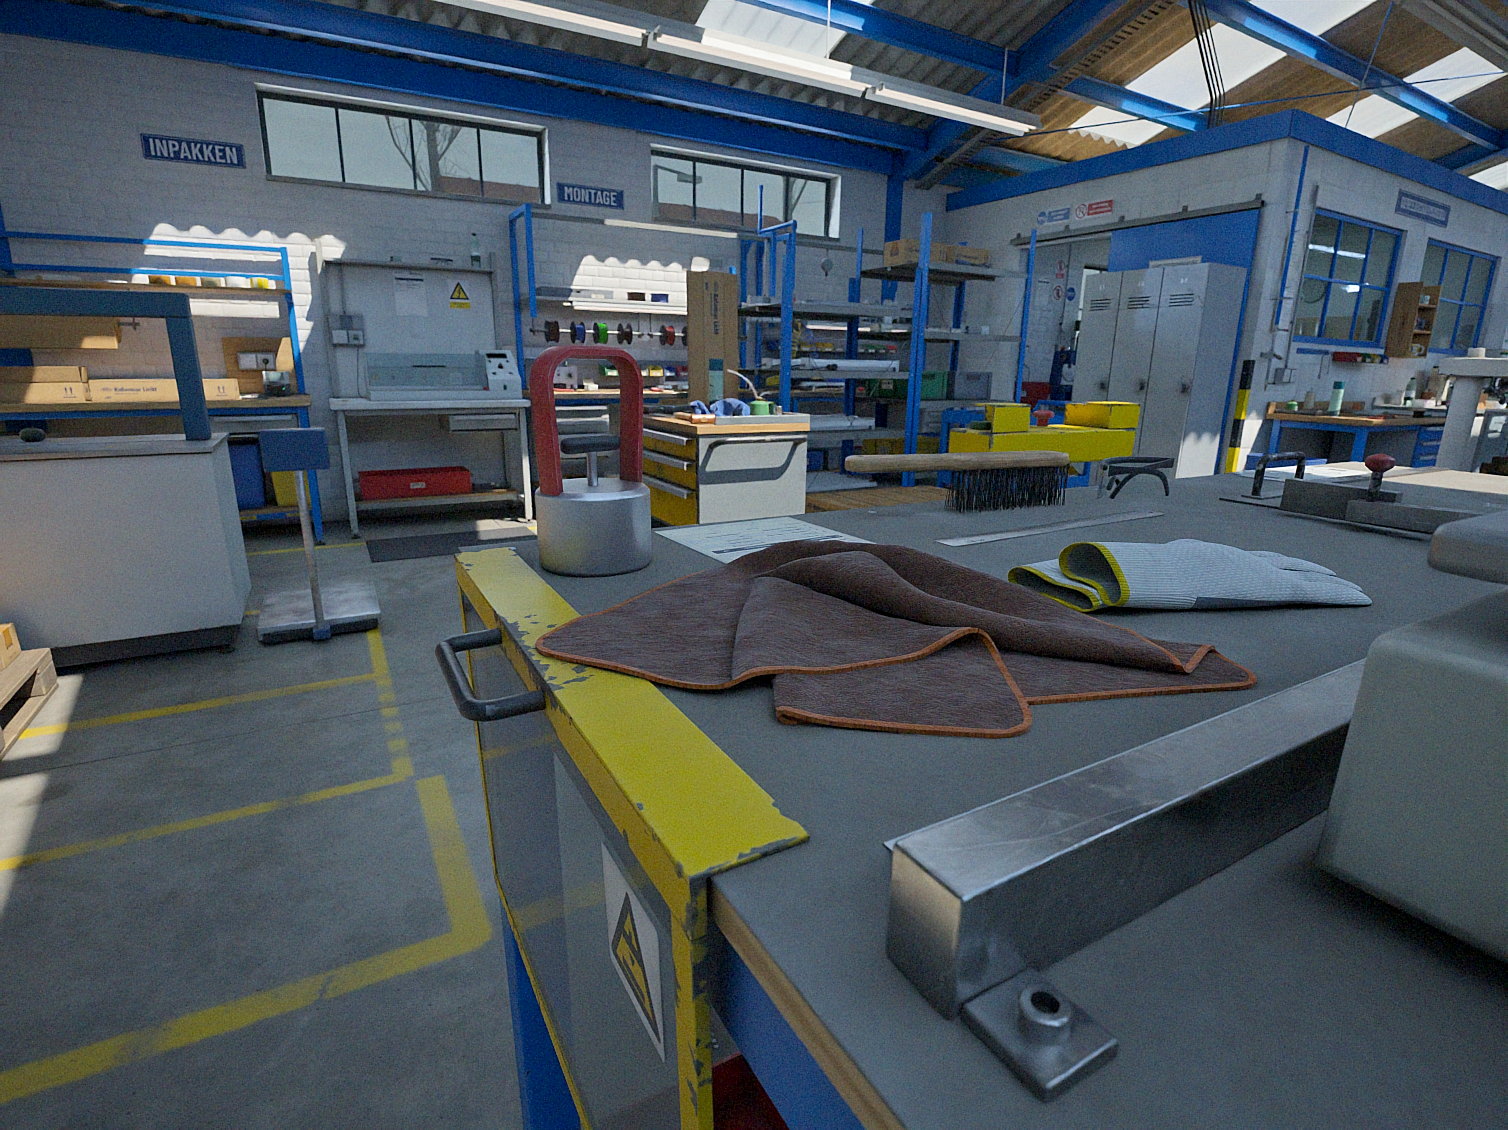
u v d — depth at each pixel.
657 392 5.489
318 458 2.816
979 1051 0.167
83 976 1.344
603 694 0.339
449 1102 1.136
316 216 4.804
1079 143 7.101
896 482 7.469
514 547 0.617
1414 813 0.188
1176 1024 0.174
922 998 0.181
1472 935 0.180
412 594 3.640
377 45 4.410
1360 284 5.643
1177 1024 0.174
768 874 0.225
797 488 2.927
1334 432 5.902
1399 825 0.191
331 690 2.565
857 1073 0.165
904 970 0.186
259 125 4.604
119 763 2.068
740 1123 0.875
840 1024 0.173
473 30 4.680
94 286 4.152
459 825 1.831
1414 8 3.766
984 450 1.349
